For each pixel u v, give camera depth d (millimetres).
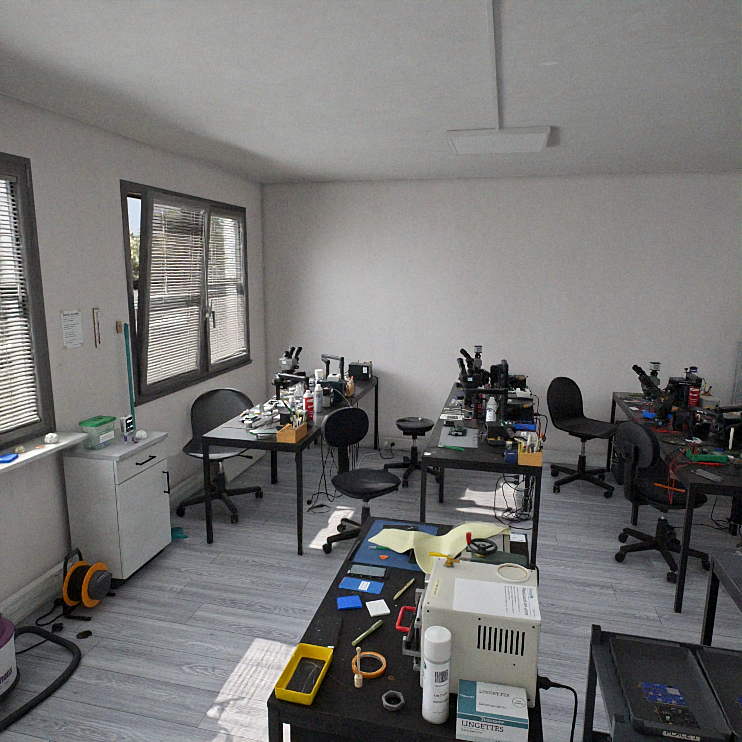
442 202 5183
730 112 2932
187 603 3066
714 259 4750
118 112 3029
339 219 5434
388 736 1351
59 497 3179
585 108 2880
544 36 1986
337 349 5670
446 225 5211
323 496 4502
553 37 1994
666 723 1158
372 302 5501
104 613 2972
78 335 3257
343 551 3638
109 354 3524
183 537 3702
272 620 2925
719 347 4859
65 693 2417
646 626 2902
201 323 4446
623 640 1419
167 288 3940
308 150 3989
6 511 2838
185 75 2427
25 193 2829
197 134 3527
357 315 5560
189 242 4127
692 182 4689
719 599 3144
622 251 4904
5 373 2799
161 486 3463
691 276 4813
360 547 2183
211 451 4115
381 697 1428
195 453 4022
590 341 5095
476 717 1285
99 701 2374
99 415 3246
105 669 2562
